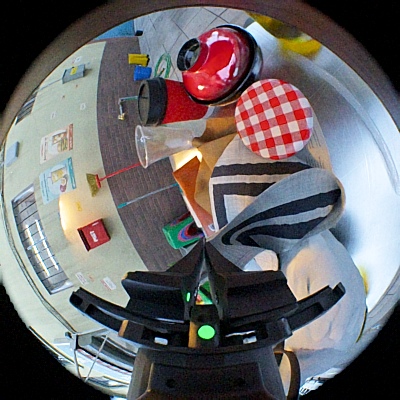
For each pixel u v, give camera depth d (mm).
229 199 178
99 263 1034
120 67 1063
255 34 61
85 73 678
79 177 970
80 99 801
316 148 101
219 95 102
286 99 60
